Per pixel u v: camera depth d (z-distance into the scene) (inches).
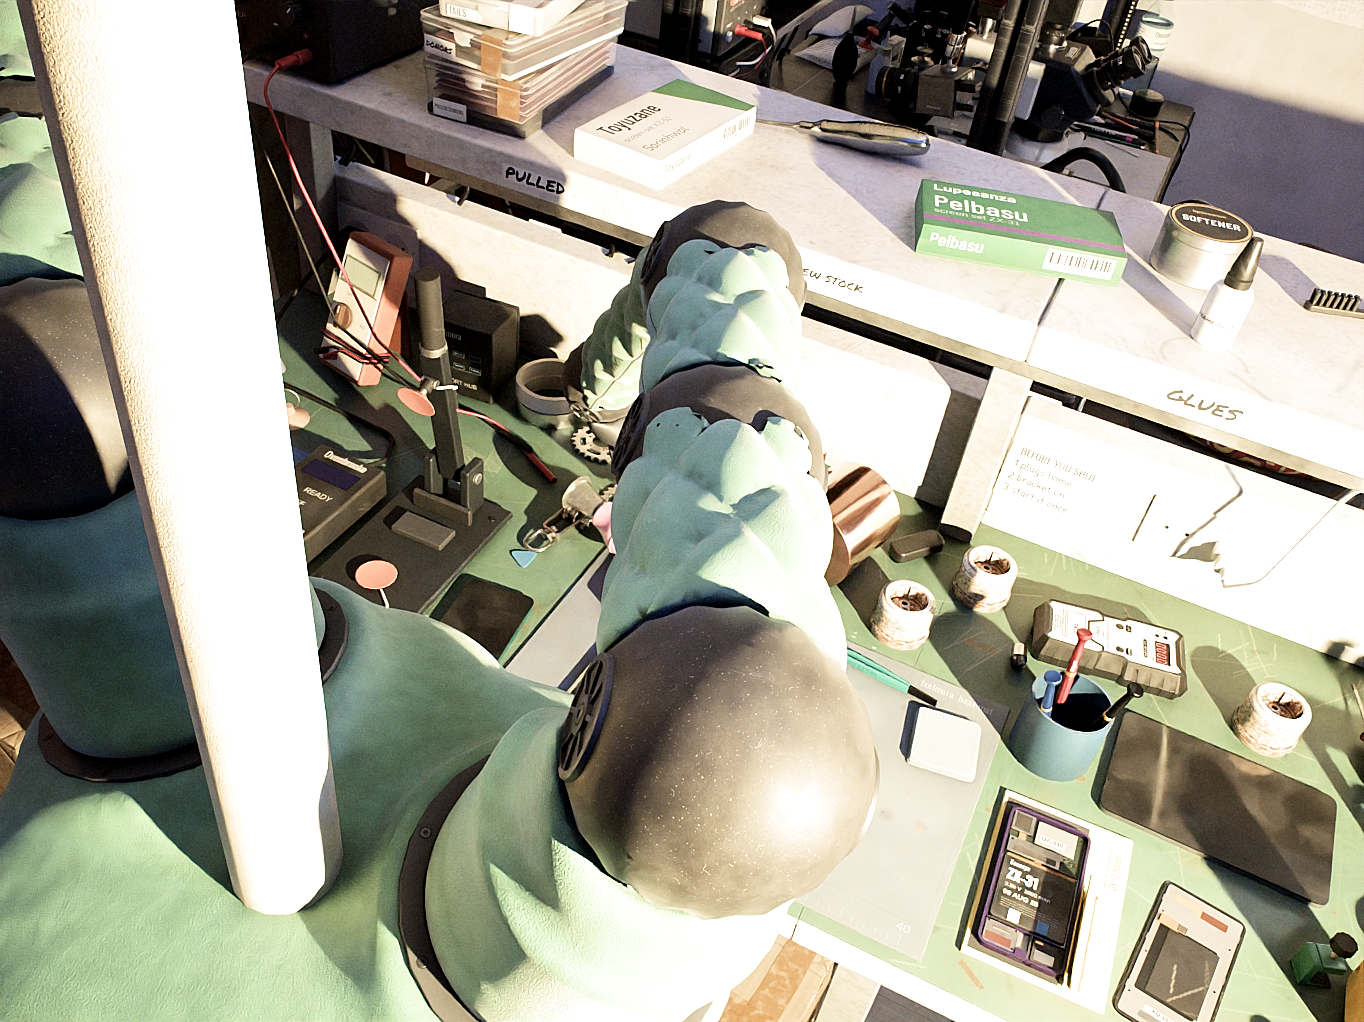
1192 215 39.72
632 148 40.19
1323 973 38.50
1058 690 43.71
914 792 42.06
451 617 45.48
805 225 39.78
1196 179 103.51
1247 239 38.81
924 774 42.71
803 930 37.95
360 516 49.04
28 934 21.35
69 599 21.59
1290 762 45.30
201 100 12.26
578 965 18.14
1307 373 36.27
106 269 13.18
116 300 13.42
